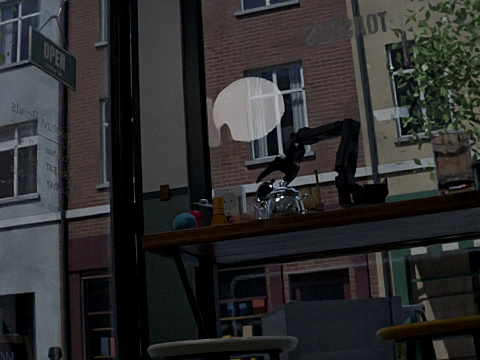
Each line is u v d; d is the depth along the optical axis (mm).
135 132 2489
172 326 2294
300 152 2074
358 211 1767
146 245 1916
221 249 1971
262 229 1830
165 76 2496
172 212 2379
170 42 2520
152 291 2340
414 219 1764
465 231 1970
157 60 2520
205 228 1876
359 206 1770
